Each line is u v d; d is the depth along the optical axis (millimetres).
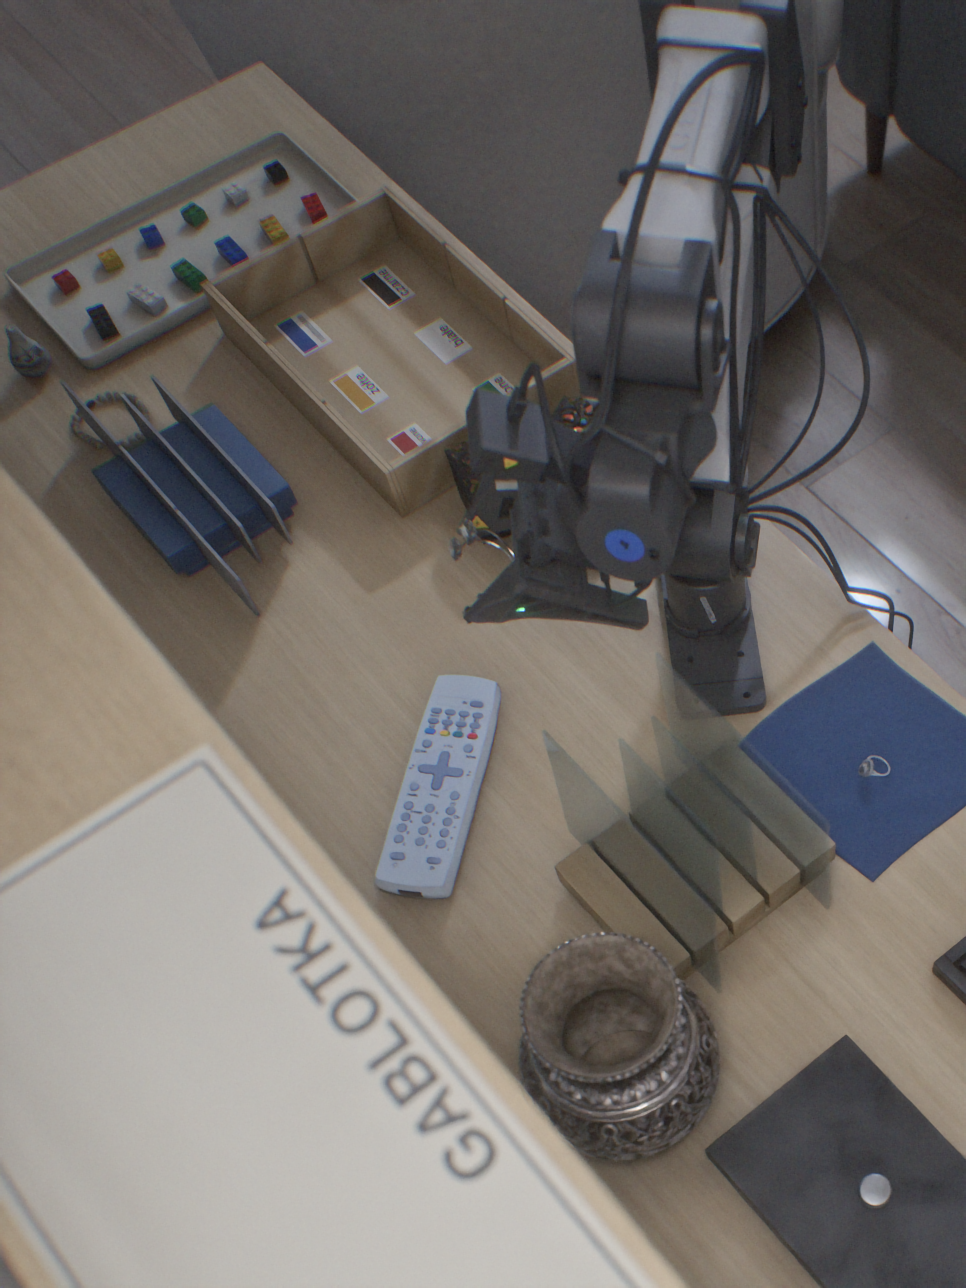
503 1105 444
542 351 1140
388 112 1562
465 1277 421
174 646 1055
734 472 898
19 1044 452
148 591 1076
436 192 1679
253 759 1014
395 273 1212
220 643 1057
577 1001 820
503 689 1040
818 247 2162
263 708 1032
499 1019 931
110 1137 439
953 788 1004
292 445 1138
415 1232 427
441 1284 420
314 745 1019
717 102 759
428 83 1522
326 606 1071
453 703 1008
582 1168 436
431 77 1514
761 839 954
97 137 2400
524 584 834
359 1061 450
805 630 1063
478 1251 424
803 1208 863
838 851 983
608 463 734
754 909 937
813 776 1009
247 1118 442
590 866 945
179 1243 425
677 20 778
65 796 490
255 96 1316
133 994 459
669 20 778
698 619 1027
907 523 2056
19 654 515
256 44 1518
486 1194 432
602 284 714
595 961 798
